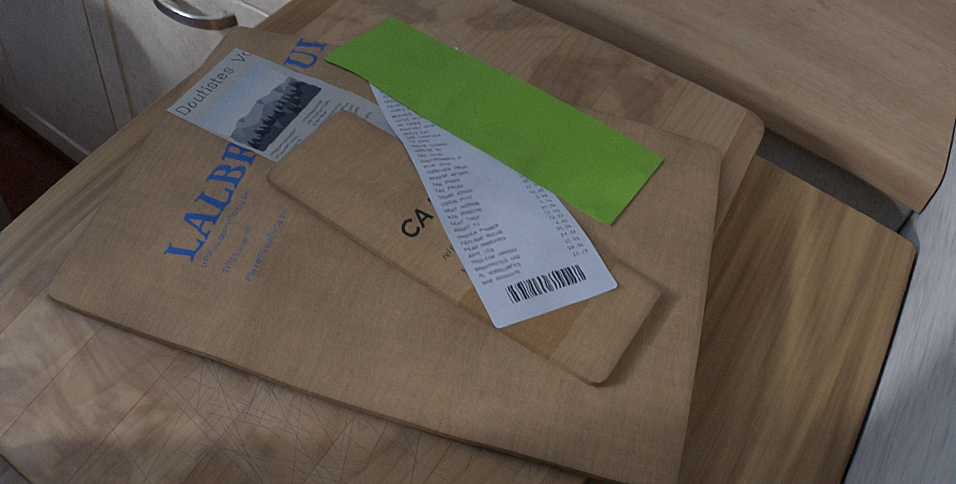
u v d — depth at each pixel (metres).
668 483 0.331
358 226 0.386
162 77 1.002
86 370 0.334
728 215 0.457
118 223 0.379
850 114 0.505
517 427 0.337
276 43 0.471
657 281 0.392
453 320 0.367
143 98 1.070
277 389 0.341
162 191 0.394
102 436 0.316
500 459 0.333
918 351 0.361
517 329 0.362
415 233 0.389
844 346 0.409
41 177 1.538
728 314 0.415
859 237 0.459
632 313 0.375
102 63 1.065
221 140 0.419
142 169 0.402
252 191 0.399
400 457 0.329
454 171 0.415
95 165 0.431
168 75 0.990
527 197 0.413
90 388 0.329
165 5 0.818
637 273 0.394
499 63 0.485
